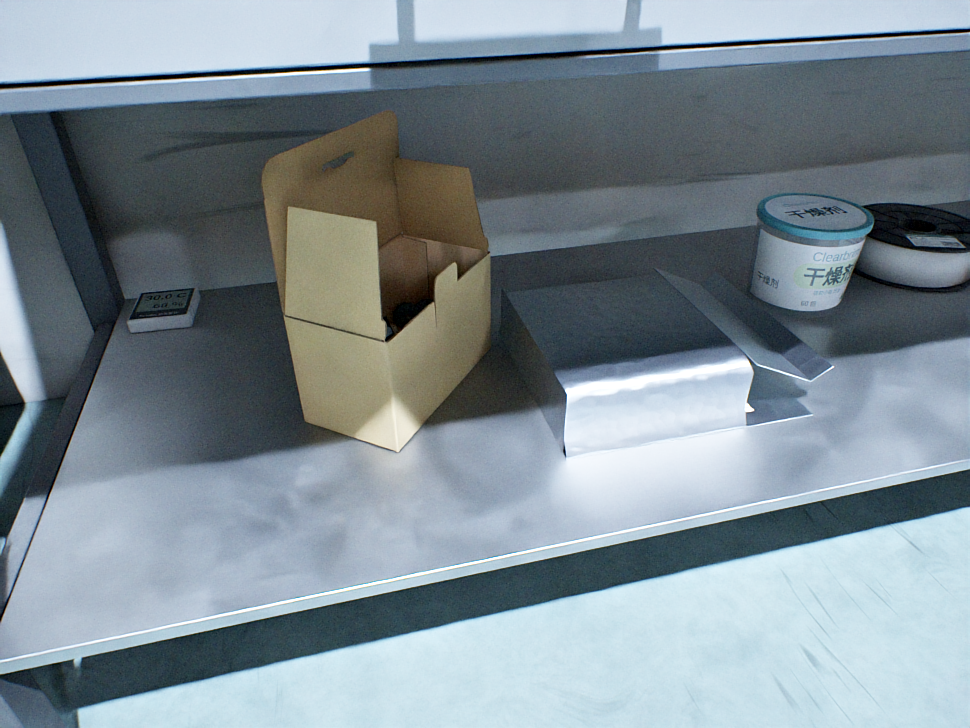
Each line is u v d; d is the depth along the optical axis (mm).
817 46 424
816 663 743
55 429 802
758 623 785
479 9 365
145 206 1035
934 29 438
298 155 653
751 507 668
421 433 763
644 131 1169
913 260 1015
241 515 662
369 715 700
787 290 949
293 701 714
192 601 580
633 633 776
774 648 758
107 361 894
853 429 760
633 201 1238
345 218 619
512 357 889
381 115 758
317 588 589
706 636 772
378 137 765
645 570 850
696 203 1273
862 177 1334
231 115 996
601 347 761
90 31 328
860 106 1247
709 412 755
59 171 887
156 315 953
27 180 977
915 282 1030
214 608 574
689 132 1191
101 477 709
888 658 747
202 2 333
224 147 1018
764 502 669
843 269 924
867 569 847
